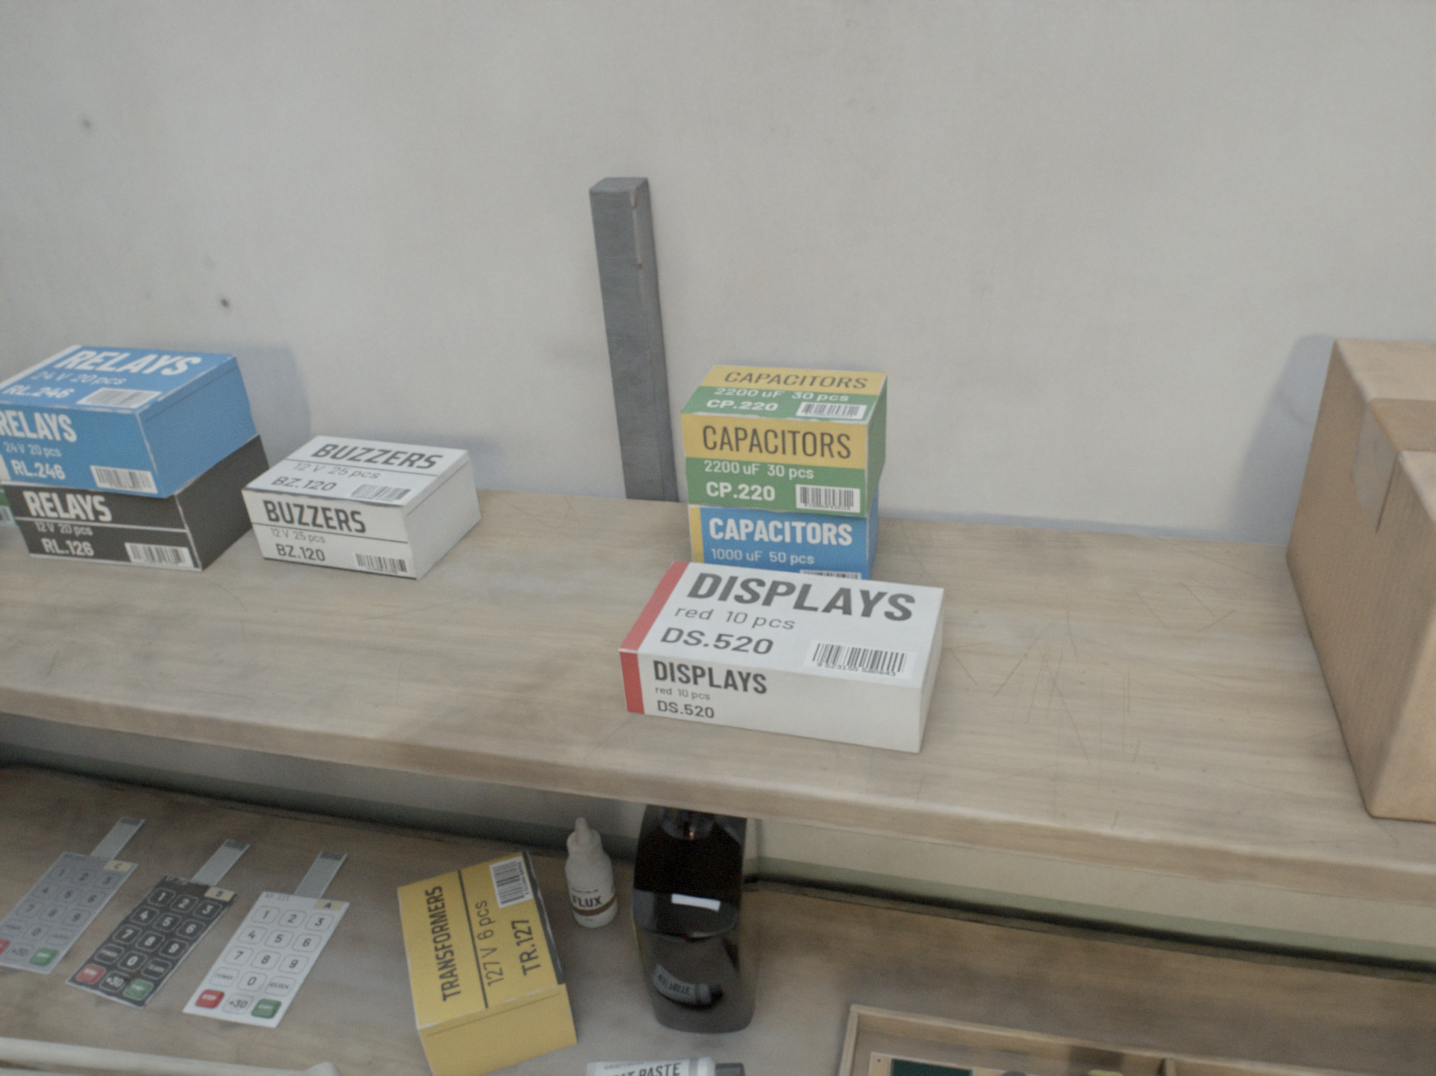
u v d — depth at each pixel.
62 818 0.932
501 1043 0.704
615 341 0.627
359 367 0.713
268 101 0.633
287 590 0.609
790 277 0.615
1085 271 0.577
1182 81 0.521
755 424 0.529
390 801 0.928
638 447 0.659
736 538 0.566
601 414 0.688
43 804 0.948
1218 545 0.596
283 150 0.647
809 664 0.469
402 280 0.673
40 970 0.794
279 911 0.834
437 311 0.678
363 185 0.647
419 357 0.698
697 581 0.529
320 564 0.625
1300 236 0.543
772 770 0.467
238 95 0.636
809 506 0.545
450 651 0.552
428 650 0.554
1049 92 0.537
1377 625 0.431
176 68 0.635
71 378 0.621
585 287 0.647
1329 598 0.497
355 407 0.729
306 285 0.691
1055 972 0.755
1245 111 0.521
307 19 0.603
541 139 0.608
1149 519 0.639
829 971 0.766
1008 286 0.590
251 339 0.721
